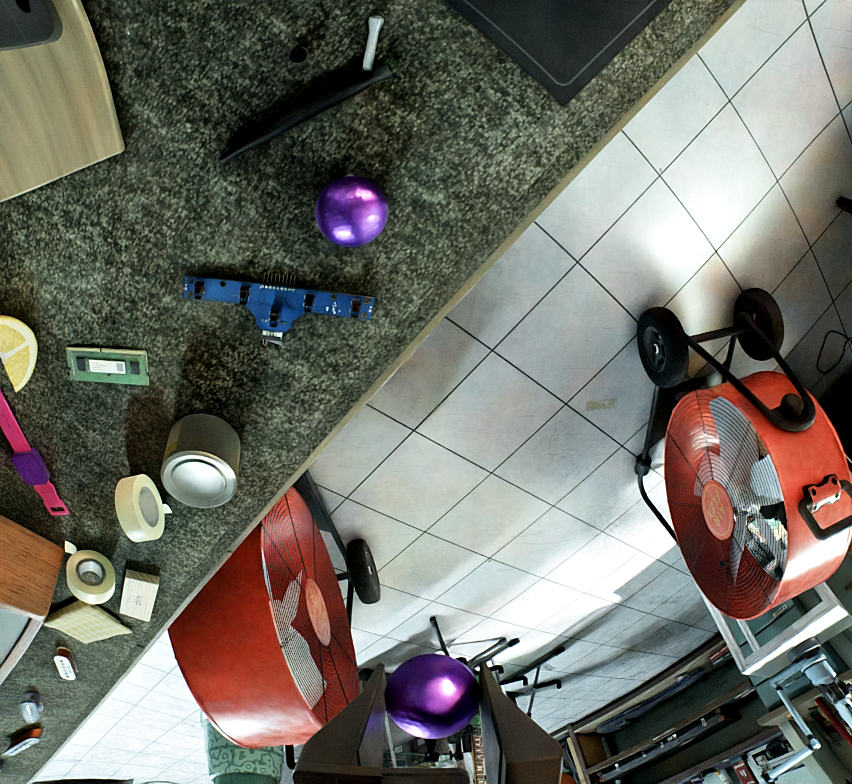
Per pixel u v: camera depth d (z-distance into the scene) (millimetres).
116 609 533
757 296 1326
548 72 302
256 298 354
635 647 2762
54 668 604
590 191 1199
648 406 1626
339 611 1502
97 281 327
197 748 2807
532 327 1386
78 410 379
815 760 2008
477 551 1872
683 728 2843
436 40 284
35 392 361
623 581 2227
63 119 252
